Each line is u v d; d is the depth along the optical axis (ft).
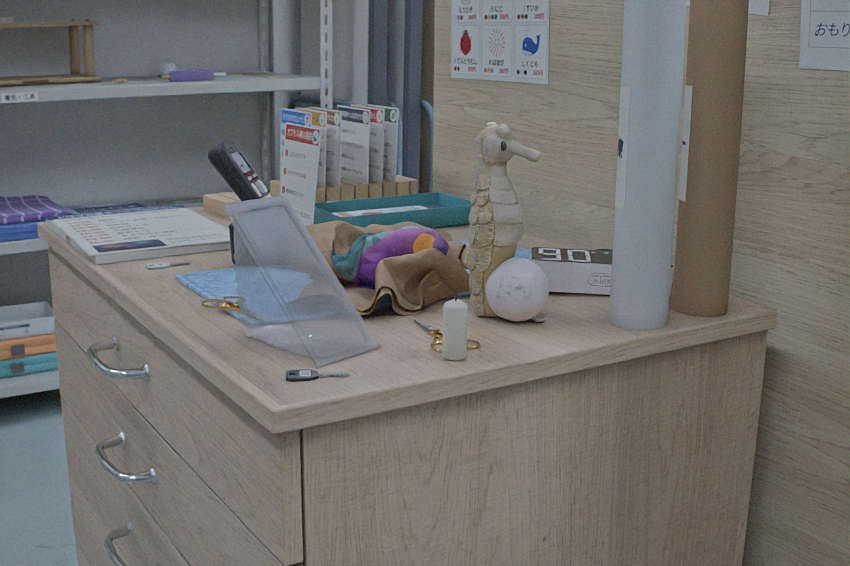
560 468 3.375
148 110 10.406
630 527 3.620
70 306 4.868
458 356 3.129
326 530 2.946
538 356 3.184
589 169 4.784
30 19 9.592
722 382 3.708
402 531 3.091
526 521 3.348
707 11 3.380
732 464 3.845
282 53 11.030
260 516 3.018
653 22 3.223
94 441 4.812
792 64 3.735
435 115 5.835
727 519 3.905
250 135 11.048
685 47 4.177
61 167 10.068
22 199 9.439
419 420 3.033
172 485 3.763
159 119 10.487
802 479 3.934
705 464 3.760
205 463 3.393
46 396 9.693
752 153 3.955
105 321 4.309
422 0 9.954
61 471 8.092
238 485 3.145
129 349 4.031
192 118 10.669
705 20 3.391
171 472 3.751
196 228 4.815
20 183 9.890
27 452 8.427
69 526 7.210
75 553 6.842
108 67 10.094
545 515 3.387
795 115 3.756
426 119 10.395
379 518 3.035
